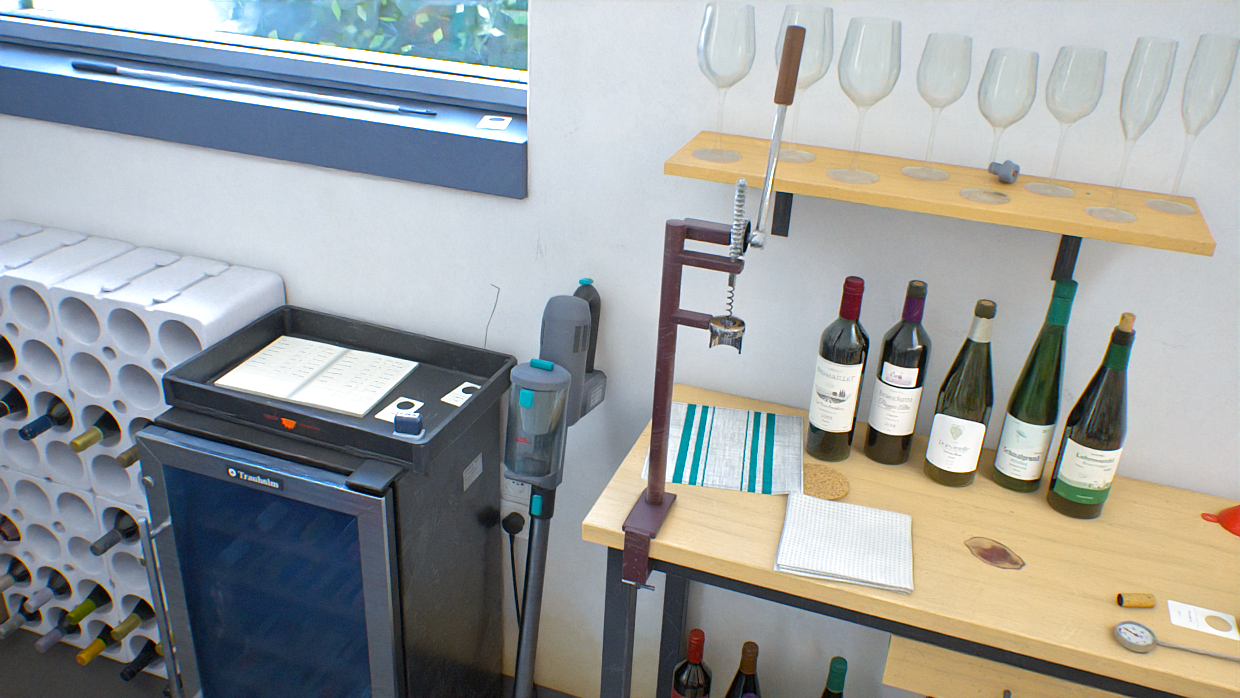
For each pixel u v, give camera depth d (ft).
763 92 5.227
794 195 5.393
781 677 6.759
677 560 4.721
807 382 5.814
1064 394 5.346
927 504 5.083
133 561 7.538
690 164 4.833
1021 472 5.156
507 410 6.612
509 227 6.050
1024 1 4.663
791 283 5.601
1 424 7.156
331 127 6.101
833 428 5.282
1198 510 5.152
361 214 6.366
